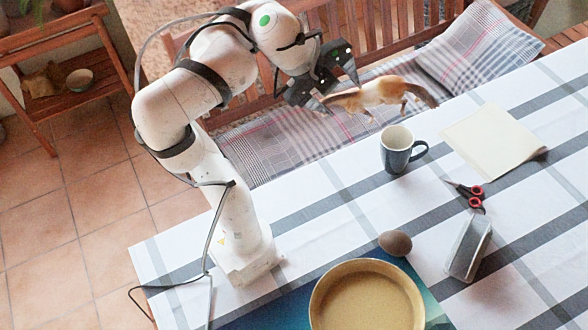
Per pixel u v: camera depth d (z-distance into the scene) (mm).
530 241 1149
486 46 1755
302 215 1246
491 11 1790
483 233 1166
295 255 1182
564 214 1182
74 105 2375
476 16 1803
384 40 1923
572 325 1028
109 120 2616
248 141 1818
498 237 1162
